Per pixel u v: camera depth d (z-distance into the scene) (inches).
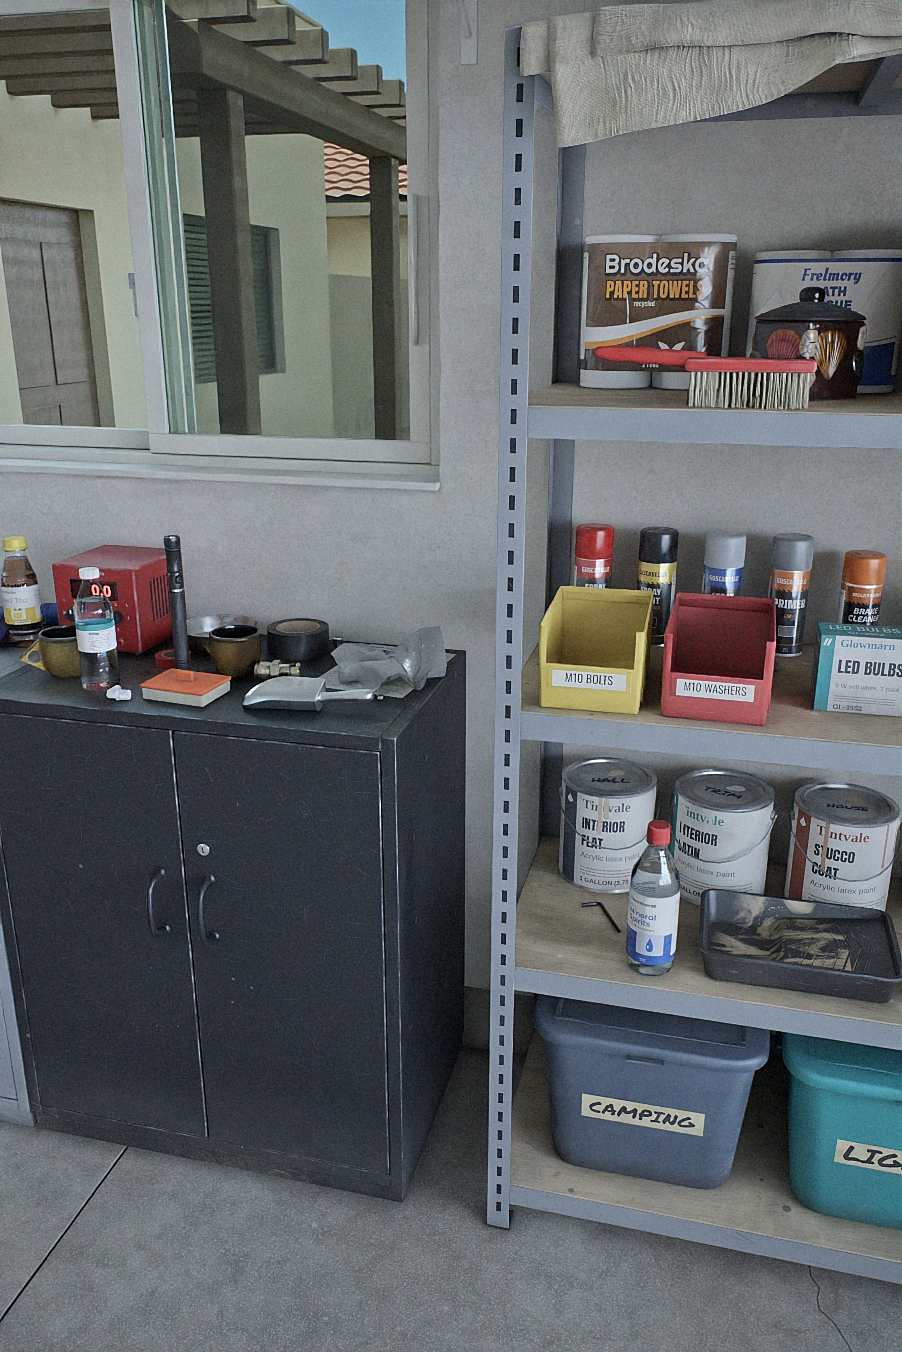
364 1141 74.09
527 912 72.42
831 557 71.37
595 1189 71.57
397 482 76.40
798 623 69.87
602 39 48.30
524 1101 79.40
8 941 76.49
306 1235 72.80
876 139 63.29
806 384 53.35
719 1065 66.27
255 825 68.05
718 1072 67.20
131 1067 77.38
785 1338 65.70
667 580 70.98
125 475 81.58
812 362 52.91
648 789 73.36
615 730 59.85
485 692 80.69
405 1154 74.36
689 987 64.53
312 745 65.22
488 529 76.63
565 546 75.37
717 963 64.56
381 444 79.47
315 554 80.59
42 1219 74.08
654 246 62.91
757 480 70.99
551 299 70.63
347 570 80.35
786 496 70.86
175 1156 79.50
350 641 81.83
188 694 68.52
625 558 74.83
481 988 89.21
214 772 67.55
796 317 56.84
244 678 73.73
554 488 74.27
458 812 81.71
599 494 73.87
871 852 69.09
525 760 81.64
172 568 71.86
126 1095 78.39
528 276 53.31
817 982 63.41
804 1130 67.76
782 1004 62.99
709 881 72.41
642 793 72.89
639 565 71.57
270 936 70.53
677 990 64.25
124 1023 76.20
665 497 72.83
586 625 68.73
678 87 47.72
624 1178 72.47
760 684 58.01
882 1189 67.45
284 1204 75.29
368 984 69.78
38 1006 77.77
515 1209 74.90
